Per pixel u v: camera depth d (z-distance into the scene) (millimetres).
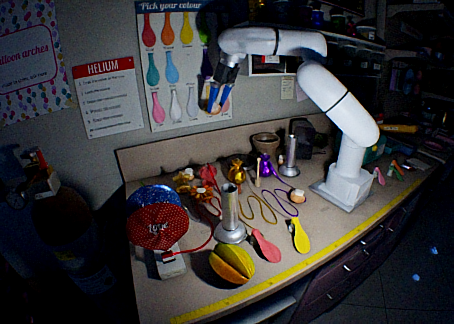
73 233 536
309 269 420
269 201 641
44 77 520
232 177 732
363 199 593
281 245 481
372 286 1074
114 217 822
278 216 577
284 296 686
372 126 425
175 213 380
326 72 423
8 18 389
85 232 579
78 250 557
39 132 577
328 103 442
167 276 403
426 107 1679
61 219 507
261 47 494
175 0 586
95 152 695
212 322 612
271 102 919
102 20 530
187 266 439
